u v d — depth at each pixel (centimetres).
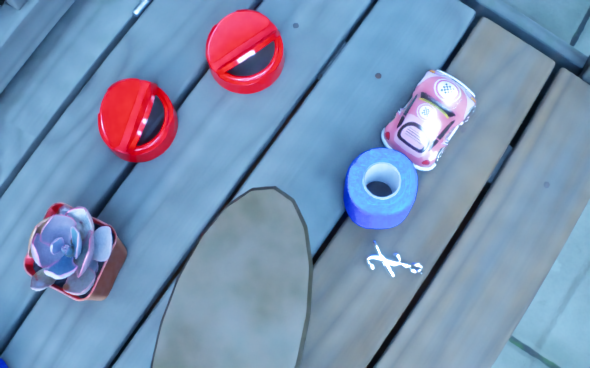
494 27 64.2
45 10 58.0
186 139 62.1
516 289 57.9
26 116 63.2
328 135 61.9
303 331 37.5
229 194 61.5
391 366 56.6
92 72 65.2
